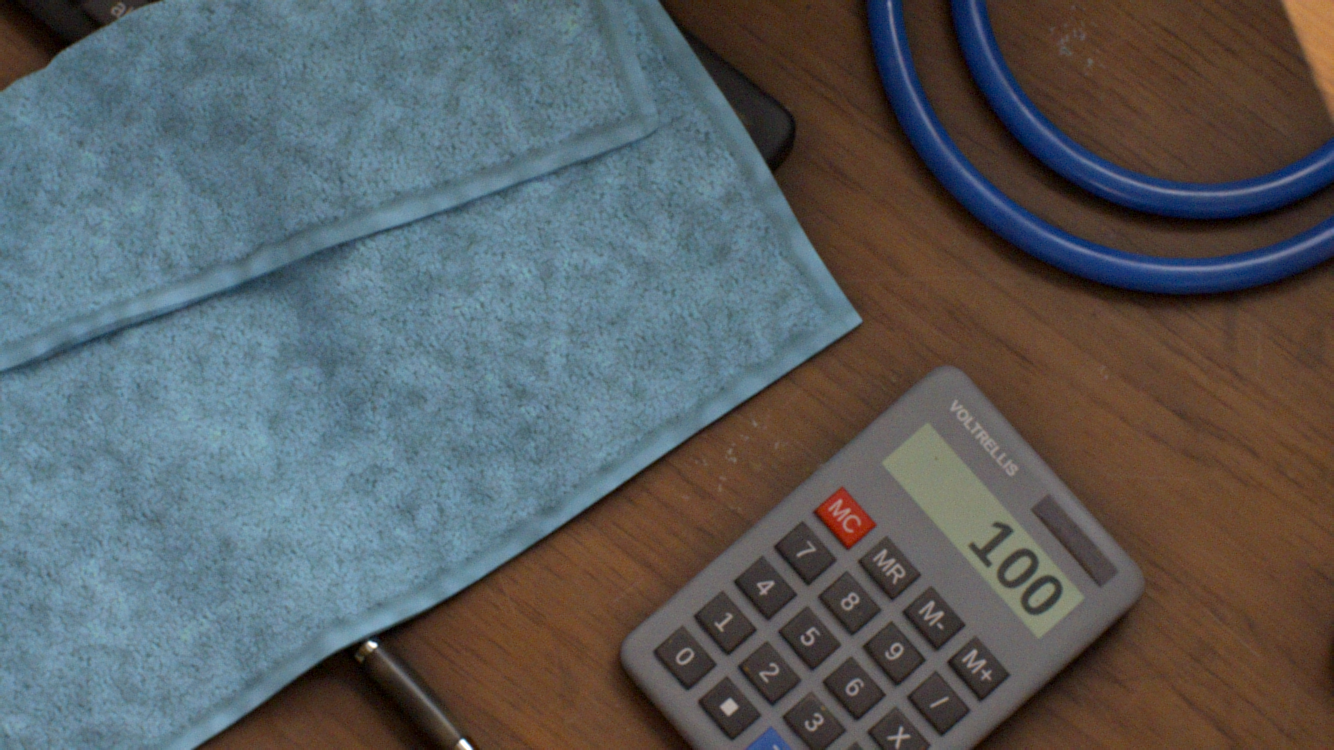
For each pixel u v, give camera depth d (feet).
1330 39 3.826
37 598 3.679
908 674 3.621
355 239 3.682
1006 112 3.772
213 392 3.719
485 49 3.717
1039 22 3.829
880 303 3.762
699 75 3.716
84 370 3.732
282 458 3.698
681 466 3.725
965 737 3.612
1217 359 3.749
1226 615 3.691
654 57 3.721
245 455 3.688
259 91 3.687
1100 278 3.739
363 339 3.688
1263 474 3.723
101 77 3.748
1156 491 3.719
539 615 3.691
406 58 3.713
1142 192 3.748
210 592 3.665
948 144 3.761
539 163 3.693
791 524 3.659
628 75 3.707
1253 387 3.743
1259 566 3.702
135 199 3.755
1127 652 3.682
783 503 3.666
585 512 3.714
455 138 3.701
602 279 3.681
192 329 3.741
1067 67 3.818
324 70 3.685
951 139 3.770
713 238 3.711
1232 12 3.832
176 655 3.667
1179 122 3.805
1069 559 3.640
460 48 3.718
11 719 3.651
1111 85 3.814
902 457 3.665
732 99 3.744
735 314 3.732
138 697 3.658
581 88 3.706
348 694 3.673
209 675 3.661
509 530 3.697
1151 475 3.723
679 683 3.634
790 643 3.631
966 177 3.751
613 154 3.704
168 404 3.712
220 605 3.661
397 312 3.686
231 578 3.656
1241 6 3.834
